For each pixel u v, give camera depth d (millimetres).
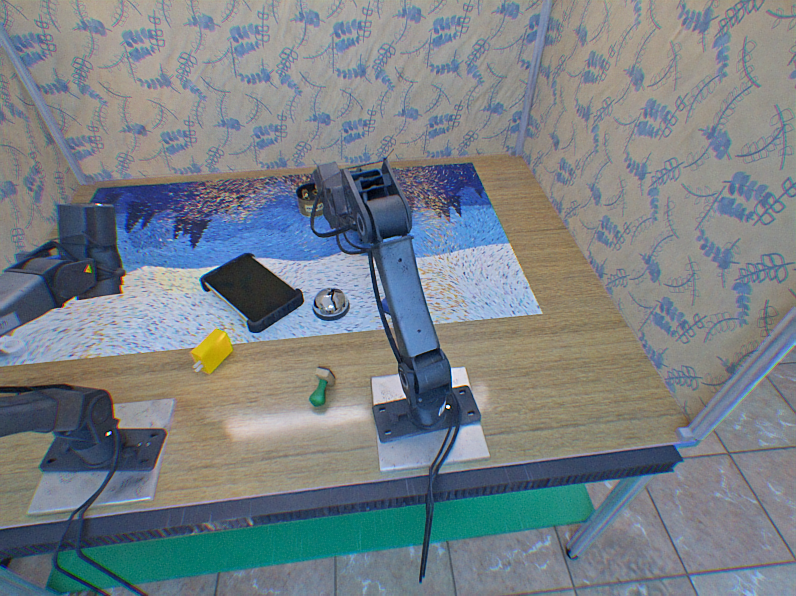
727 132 714
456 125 1470
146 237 1249
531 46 1329
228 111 1352
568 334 1007
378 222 722
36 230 1218
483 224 1284
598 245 1119
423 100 1401
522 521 1222
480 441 819
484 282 1121
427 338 760
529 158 1489
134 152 1403
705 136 758
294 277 1136
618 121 992
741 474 1543
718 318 766
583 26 1096
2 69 1148
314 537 1196
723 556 1369
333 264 1169
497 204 1353
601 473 807
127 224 1290
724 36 703
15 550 728
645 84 894
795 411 1705
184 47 1222
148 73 1255
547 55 1296
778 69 622
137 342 995
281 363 955
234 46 1235
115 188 1419
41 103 1257
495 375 933
